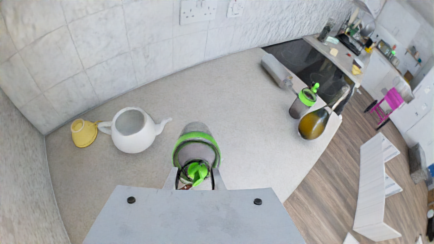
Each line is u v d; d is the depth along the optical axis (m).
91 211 0.330
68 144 0.414
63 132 0.431
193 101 0.567
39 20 0.204
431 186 1.304
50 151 0.387
